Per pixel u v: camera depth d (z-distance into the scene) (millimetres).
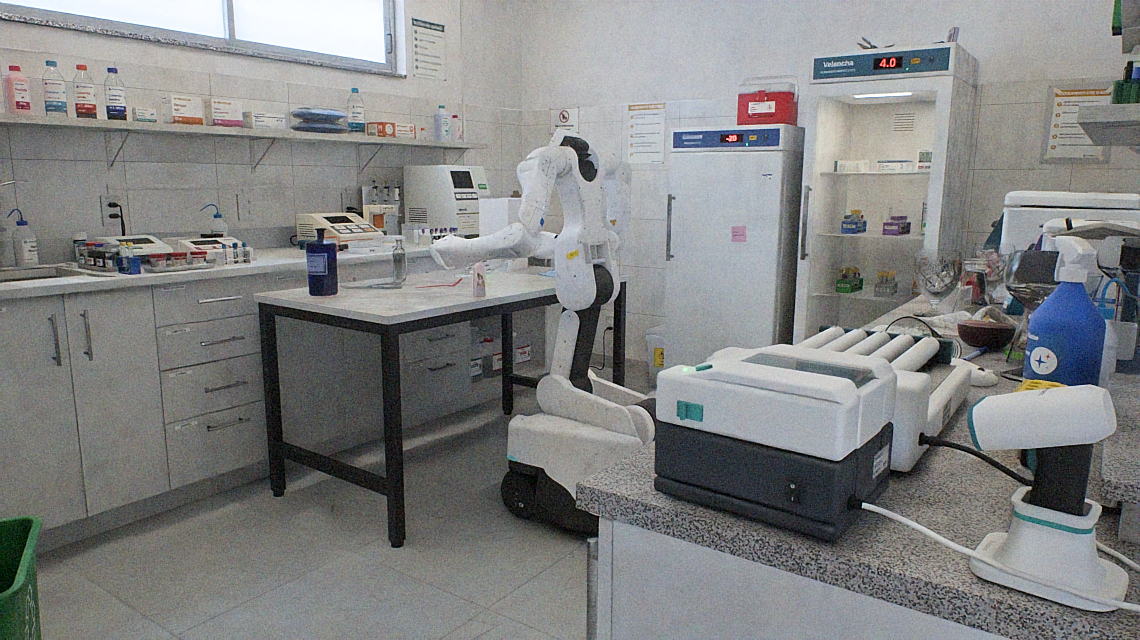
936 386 1076
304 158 3900
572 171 2660
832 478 702
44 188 2974
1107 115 1136
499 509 2924
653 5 4579
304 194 3922
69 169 3038
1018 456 938
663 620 822
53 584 2365
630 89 4747
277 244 3805
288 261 3149
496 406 4253
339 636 2106
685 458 798
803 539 731
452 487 3131
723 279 3846
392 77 4307
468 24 4746
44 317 2431
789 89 3683
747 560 753
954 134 3296
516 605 2265
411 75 4418
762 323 3760
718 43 4381
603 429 2686
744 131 3678
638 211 4835
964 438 1023
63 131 3007
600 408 2721
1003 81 3607
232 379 2981
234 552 2575
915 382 878
